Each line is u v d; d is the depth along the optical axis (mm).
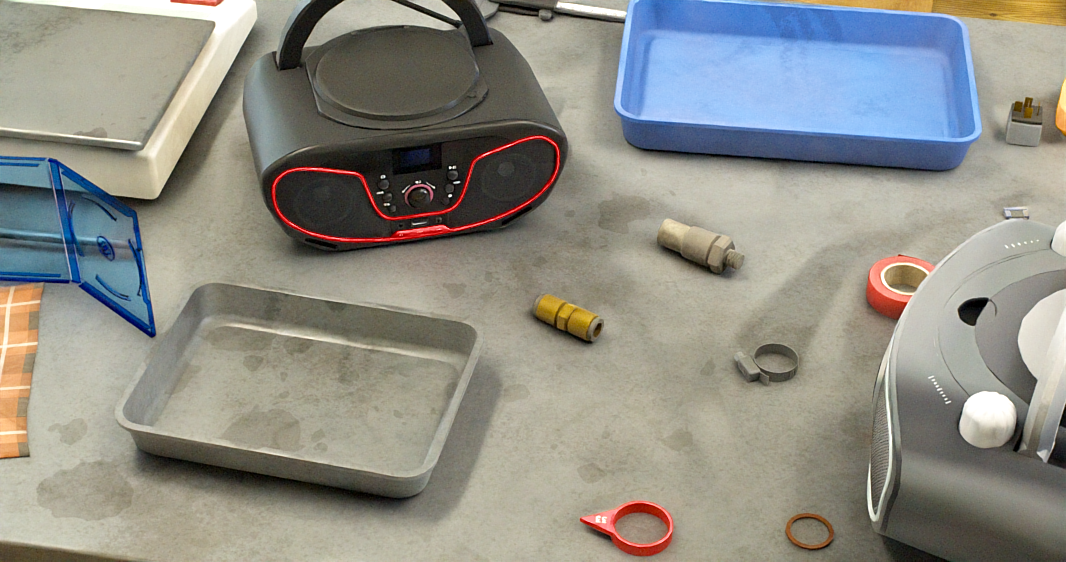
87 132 1440
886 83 1624
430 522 1205
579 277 1409
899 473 1108
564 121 1577
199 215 1466
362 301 1328
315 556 1180
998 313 1187
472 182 1414
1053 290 1202
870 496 1203
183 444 1227
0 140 1458
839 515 1214
